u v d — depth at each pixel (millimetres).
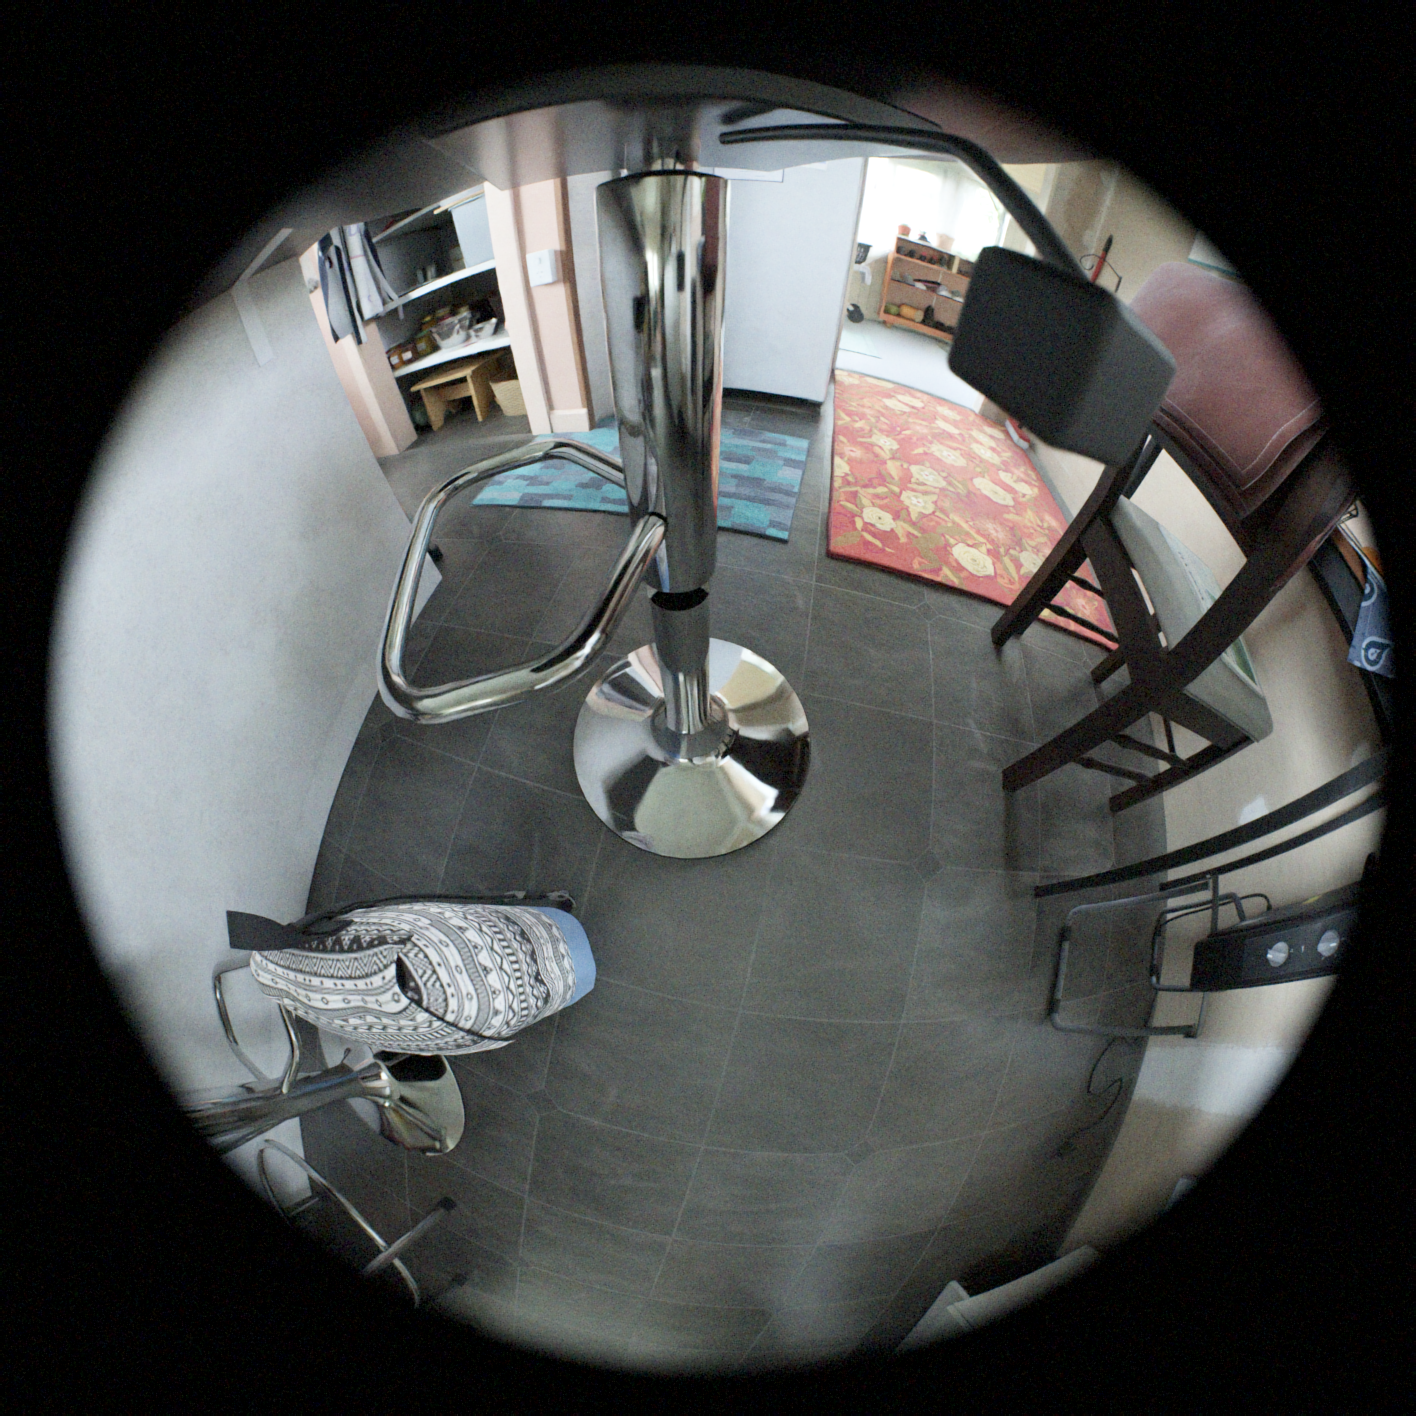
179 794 214
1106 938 511
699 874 601
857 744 701
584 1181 331
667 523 269
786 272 788
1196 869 457
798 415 1245
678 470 231
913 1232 240
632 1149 378
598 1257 220
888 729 715
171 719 203
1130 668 378
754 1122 413
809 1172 357
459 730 687
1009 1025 462
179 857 193
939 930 557
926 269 1850
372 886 539
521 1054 445
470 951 273
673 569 310
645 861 606
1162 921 500
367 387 886
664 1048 474
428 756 661
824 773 677
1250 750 359
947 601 862
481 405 1235
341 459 439
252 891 349
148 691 154
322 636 529
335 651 570
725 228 105
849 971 534
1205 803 484
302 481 374
